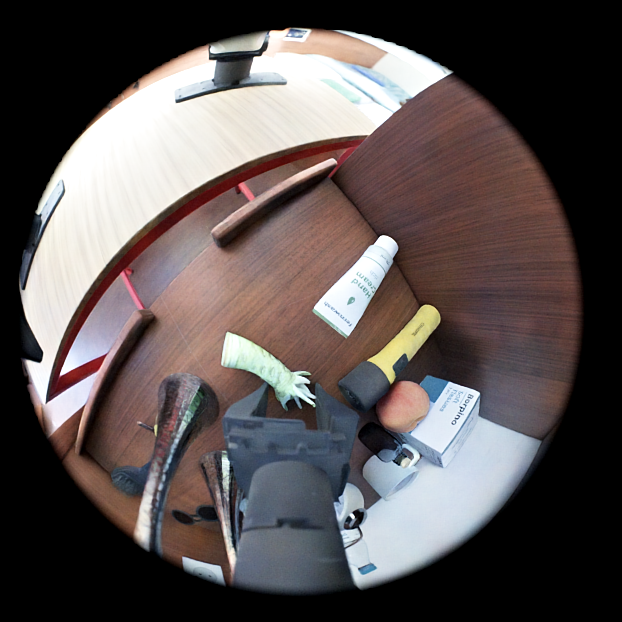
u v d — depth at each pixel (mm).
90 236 100
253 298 199
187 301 177
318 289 221
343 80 563
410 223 187
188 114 118
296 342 216
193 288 178
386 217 210
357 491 182
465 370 271
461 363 272
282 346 211
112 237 114
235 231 170
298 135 170
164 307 168
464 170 85
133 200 118
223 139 143
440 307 242
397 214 193
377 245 217
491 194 78
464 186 98
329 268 225
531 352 106
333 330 230
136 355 157
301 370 220
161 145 117
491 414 245
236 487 147
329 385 232
